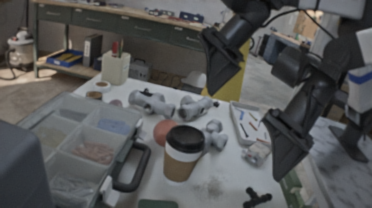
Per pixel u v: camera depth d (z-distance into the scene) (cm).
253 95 307.3
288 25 613.8
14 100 161.2
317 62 32.8
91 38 201.7
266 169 46.6
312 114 33.4
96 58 205.4
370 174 45.8
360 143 62.4
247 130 60.7
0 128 14.2
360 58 27.3
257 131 61.4
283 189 40.4
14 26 227.1
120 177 35.9
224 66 38.6
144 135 43.2
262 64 544.7
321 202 38.5
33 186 14.8
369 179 43.7
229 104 75.7
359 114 50.8
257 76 414.7
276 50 547.2
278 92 352.0
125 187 30.3
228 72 39.8
